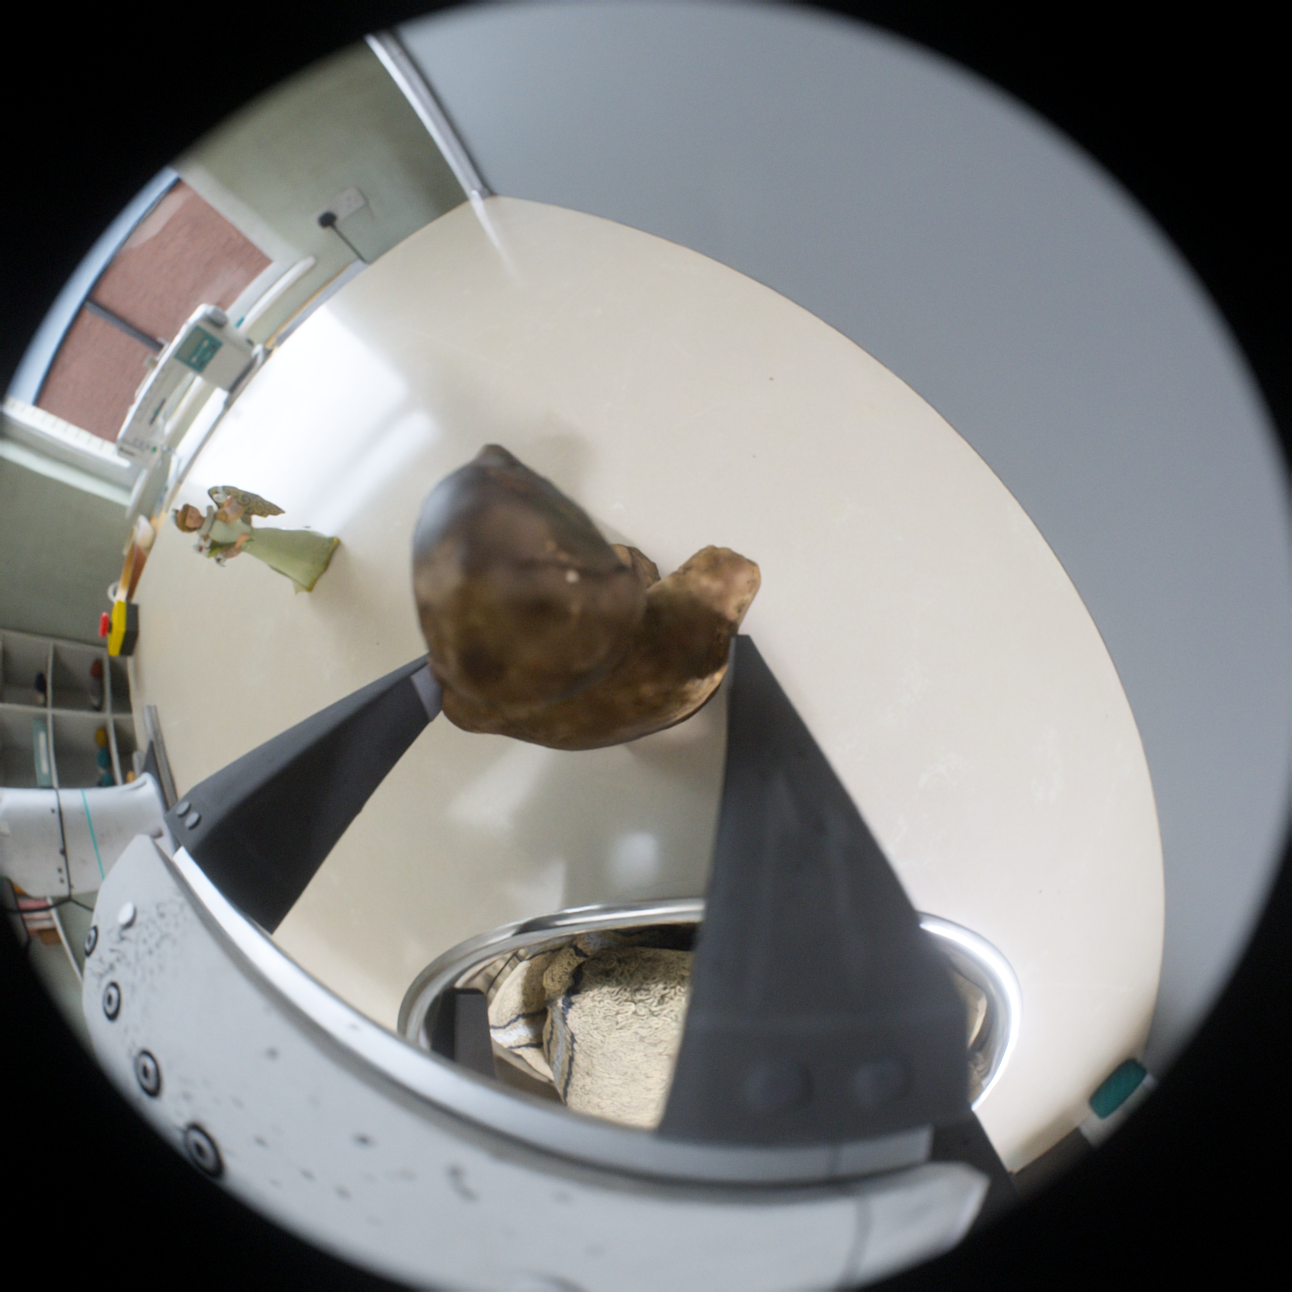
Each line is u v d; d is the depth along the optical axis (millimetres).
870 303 160
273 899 54
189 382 570
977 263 82
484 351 245
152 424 381
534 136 161
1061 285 52
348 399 270
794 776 54
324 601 242
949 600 176
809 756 58
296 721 237
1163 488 65
